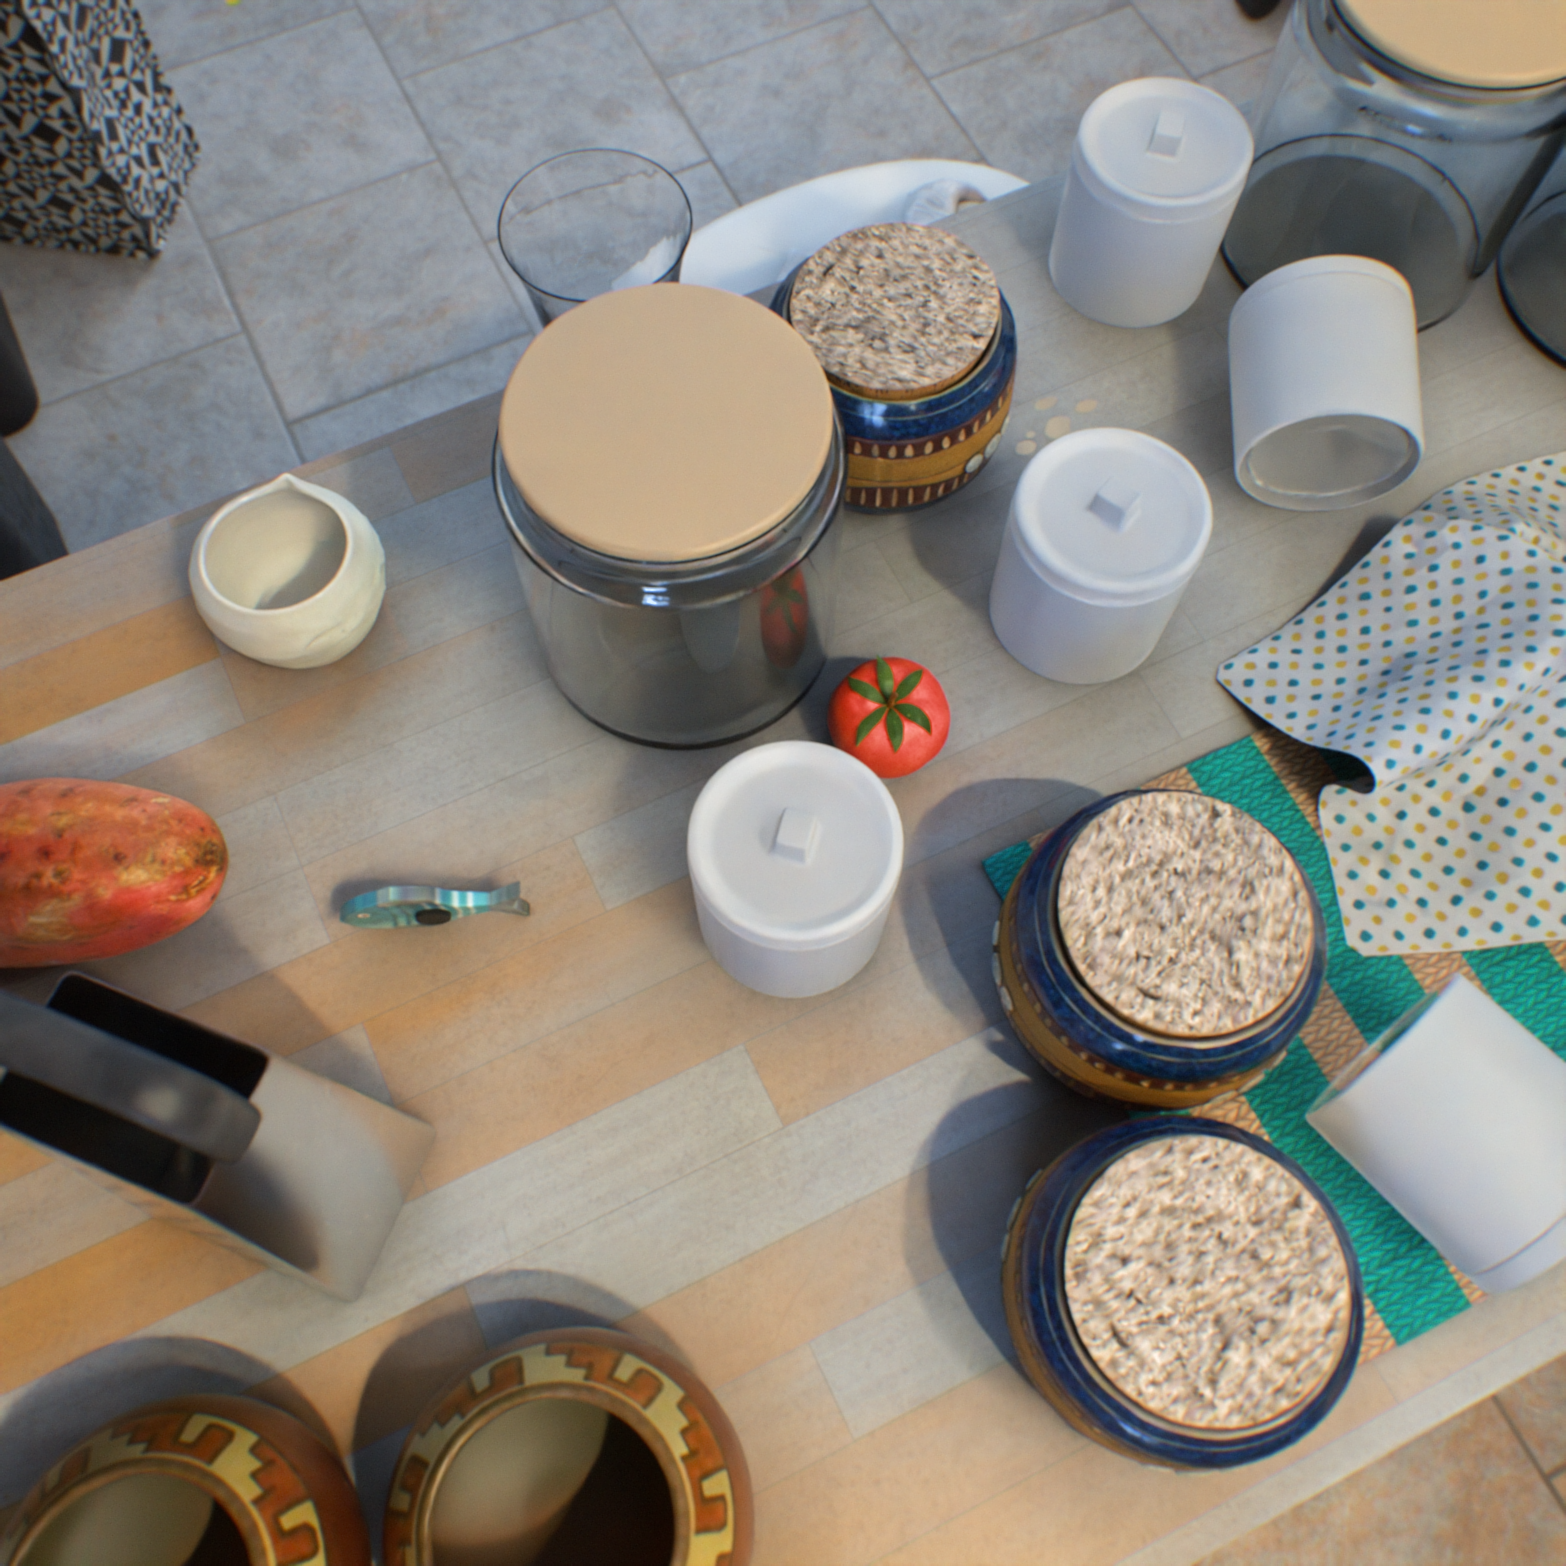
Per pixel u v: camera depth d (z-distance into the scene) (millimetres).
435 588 776
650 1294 636
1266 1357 526
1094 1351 531
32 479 1907
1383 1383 619
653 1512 596
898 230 731
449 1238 647
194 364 1976
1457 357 826
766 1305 634
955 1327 630
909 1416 616
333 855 717
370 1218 620
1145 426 810
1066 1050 605
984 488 796
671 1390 560
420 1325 633
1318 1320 529
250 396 1954
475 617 768
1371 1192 646
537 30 2214
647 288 629
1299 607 765
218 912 707
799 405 604
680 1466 535
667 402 605
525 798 728
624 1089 671
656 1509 596
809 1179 655
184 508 1887
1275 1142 655
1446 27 683
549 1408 608
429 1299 637
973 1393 619
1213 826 601
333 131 2138
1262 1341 528
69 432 1935
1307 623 752
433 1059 678
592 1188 654
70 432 1935
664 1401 553
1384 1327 624
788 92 2157
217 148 2127
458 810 726
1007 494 794
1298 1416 528
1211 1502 602
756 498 587
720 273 1226
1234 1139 563
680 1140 662
